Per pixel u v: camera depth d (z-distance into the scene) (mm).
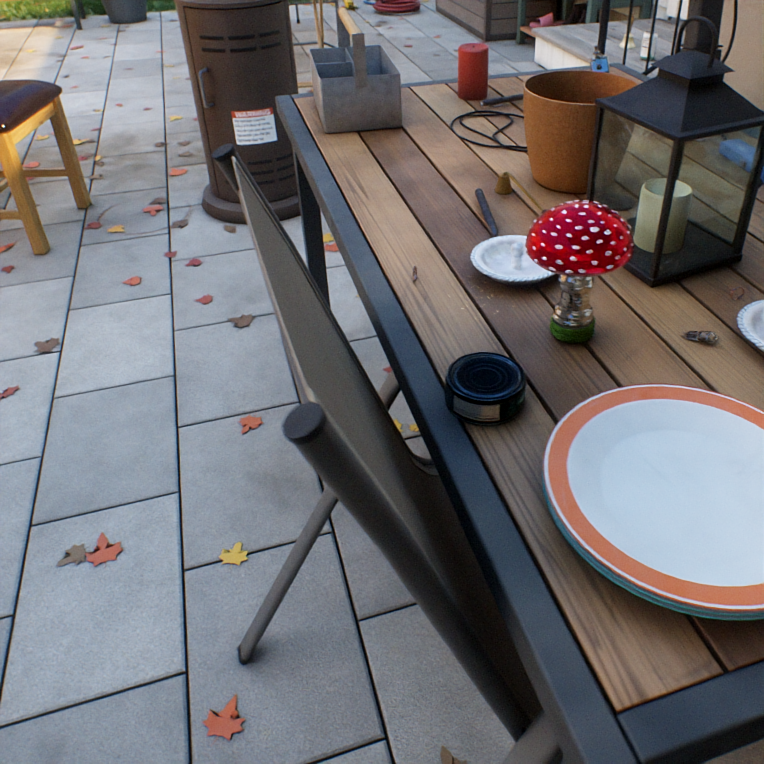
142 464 1691
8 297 2300
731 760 1150
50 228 2702
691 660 526
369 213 1146
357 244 1059
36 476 1662
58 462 1696
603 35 2771
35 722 1201
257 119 2558
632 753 474
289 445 1743
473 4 5192
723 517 618
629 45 3516
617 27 3901
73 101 3982
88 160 3263
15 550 1489
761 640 540
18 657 1296
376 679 1261
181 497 1610
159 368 1995
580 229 754
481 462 694
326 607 1379
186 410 1848
